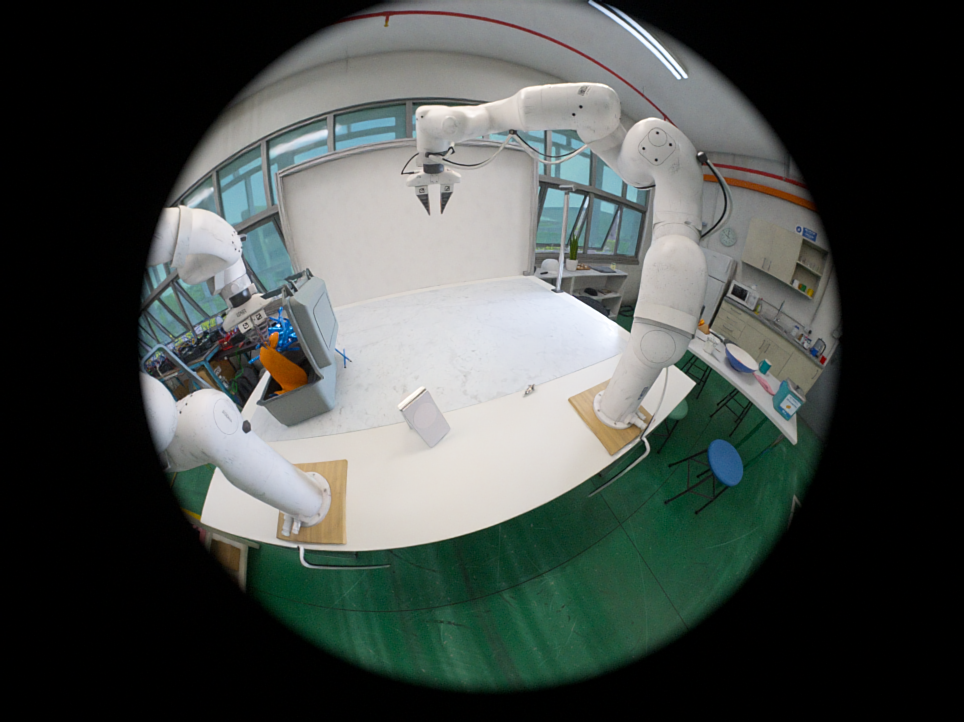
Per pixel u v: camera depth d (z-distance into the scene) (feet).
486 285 4.134
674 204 0.568
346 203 2.641
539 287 4.037
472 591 1.634
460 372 1.942
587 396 1.592
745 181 2.679
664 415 1.350
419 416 1.173
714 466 1.690
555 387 1.761
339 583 1.256
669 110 2.695
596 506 2.748
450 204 3.405
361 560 1.777
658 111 3.089
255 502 0.559
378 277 3.666
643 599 0.961
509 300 3.434
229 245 0.420
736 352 2.440
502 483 1.071
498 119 0.881
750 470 1.889
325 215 2.575
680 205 0.547
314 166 1.954
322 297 1.396
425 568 1.913
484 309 3.134
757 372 2.048
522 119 0.693
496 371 1.951
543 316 2.924
